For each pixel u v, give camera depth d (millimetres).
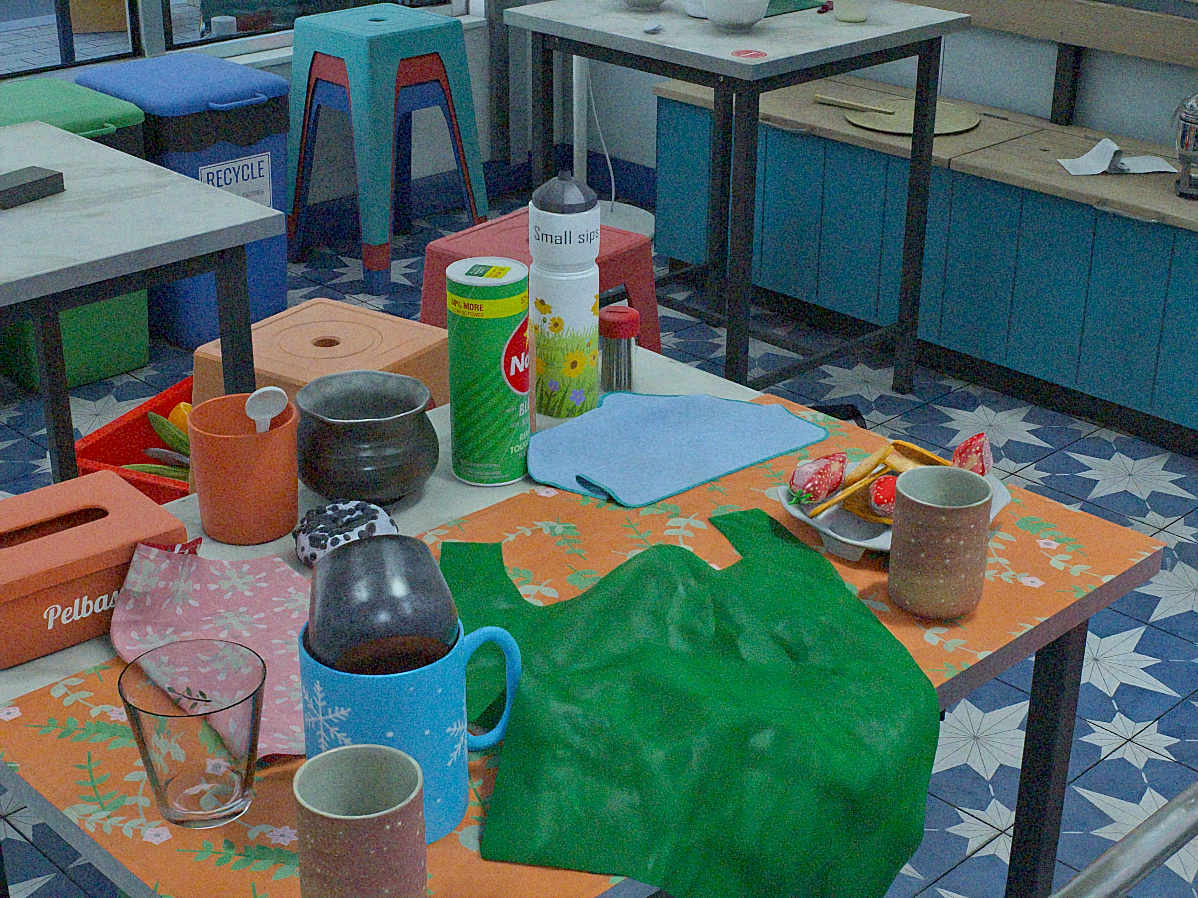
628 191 4765
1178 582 2919
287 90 3711
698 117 3980
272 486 1409
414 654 1038
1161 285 3280
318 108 4205
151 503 1332
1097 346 3415
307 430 1460
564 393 1641
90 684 1237
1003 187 3464
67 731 1185
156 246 2091
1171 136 3609
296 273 4229
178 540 1305
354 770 1006
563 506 1488
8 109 3437
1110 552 1423
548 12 3298
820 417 1656
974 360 3670
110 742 1175
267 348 2590
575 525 1458
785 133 3815
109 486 1357
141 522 1304
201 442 1391
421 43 4003
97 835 1086
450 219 4609
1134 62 3621
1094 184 3360
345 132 4382
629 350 1694
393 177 4046
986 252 3535
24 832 2300
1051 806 1526
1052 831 1543
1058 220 3397
